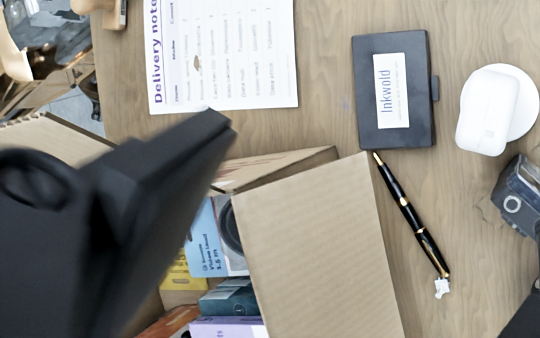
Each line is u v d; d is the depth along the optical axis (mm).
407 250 510
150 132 525
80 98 1358
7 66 888
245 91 503
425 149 491
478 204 494
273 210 336
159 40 506
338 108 495
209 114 76
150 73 513
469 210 496
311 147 504
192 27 499
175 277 545
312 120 500
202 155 64
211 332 450
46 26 820
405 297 519
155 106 519
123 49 514
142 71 515
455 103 481
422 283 514
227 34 496
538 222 380
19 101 964
